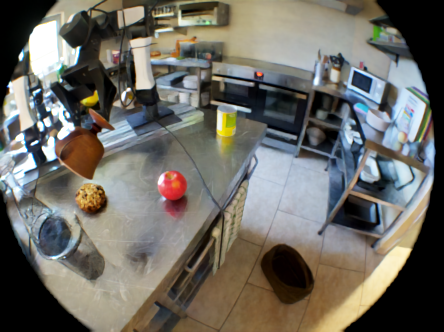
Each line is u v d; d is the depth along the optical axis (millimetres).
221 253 675
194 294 851
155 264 356
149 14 500
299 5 1705
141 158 652
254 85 1984
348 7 1240
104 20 304
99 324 207
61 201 456
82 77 279
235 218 644
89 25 260
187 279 647
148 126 741
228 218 581
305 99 1746
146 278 325
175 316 727
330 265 1094
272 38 2120
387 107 1428
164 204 497
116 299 269
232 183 592
